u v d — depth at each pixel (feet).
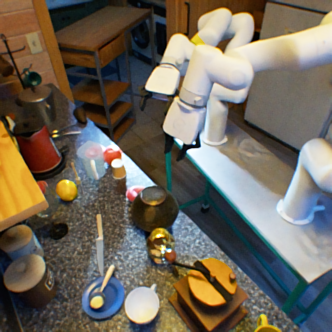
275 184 3.722
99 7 12.864
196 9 7.284
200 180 7.941
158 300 2.427
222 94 3.757
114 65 13.844
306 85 7.181
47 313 2.624
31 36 5.507
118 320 2.557
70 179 3.903
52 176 3.929
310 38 1.992
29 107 4.610
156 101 11.187
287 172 3.875
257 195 3.596
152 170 8.311
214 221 6.912
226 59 2.093
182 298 2.350
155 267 2.915
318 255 2.967
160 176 8.117
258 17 8.241
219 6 7.674
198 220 6.951
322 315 5.279
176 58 3.149
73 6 12.260
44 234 3.261
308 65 2.073
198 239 3.137
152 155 8.805
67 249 3.107
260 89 8.403
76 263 2.981
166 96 3.137
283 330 2.448
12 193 1.838
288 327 2.463
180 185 7.830
